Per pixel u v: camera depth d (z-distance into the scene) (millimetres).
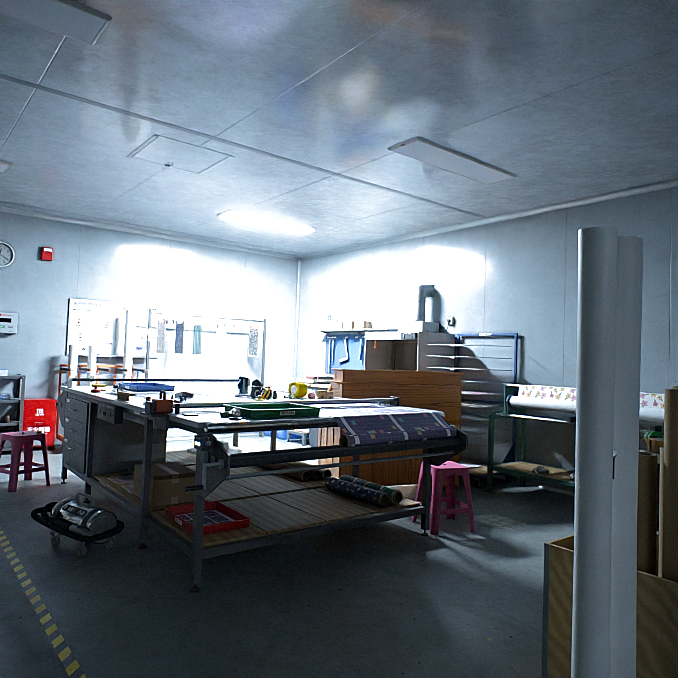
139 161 4878
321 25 2780
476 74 3197
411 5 2597
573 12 2605
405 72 3204
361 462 3346
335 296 8525
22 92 3634
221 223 7091
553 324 5695
